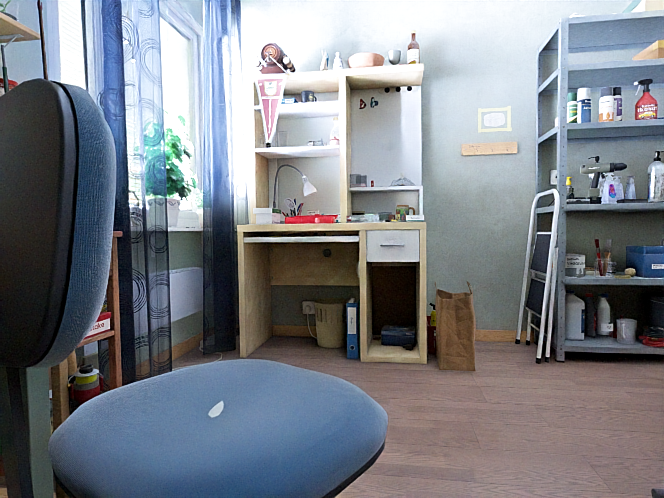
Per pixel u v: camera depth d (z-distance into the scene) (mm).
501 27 2622
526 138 2629
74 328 332
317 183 2810
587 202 2244
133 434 541
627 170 2549
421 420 1591
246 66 2883
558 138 2234
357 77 2511
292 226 2338
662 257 2212
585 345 2264
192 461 475
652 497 1118
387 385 1958
